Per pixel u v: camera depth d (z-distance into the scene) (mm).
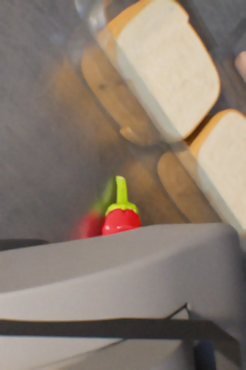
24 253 91
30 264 78
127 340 68
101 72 340
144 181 401
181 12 369
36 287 60
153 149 410
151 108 342
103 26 383
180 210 427
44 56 345
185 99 366
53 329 57
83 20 370
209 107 384
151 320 67
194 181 371
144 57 340
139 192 396
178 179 389
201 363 93
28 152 331
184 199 405
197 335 63
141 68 338
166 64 354
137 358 61
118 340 66
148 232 101
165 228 105
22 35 334
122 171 386
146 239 91
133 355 62
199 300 85
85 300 63
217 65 476
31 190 330
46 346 60
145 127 354
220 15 432
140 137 375
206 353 92
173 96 357
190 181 375
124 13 363
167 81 354
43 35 345
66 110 354
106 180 374
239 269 113
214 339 63
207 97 383
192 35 375
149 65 342
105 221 353
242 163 408
